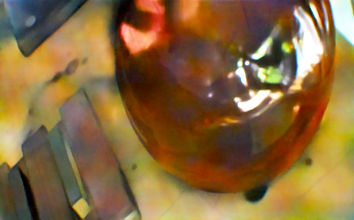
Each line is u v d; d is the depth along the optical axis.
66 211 0.260
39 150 0.291
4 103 0.352
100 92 0.314
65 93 0.328
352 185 0.217
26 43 0.358
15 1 0.389
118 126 0.293
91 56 0.335
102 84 0.317
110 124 0.297
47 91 0.337
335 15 0.823
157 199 0.257
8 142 0.329
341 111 0.236
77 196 0.253
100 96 0.312
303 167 0.231
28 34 0.358
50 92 0.335
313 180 0.226
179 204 0.250
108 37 0.337
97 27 0.347
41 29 0.359
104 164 0.264
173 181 0.258
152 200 0.258
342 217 0.212
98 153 0.270
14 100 0.348
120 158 0.281
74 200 0.253
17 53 0.375
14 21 0.375
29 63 0.362
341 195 0.217
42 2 0.370
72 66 0.338
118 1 0.352
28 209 0.263
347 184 0.218
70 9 0.362
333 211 0.215
